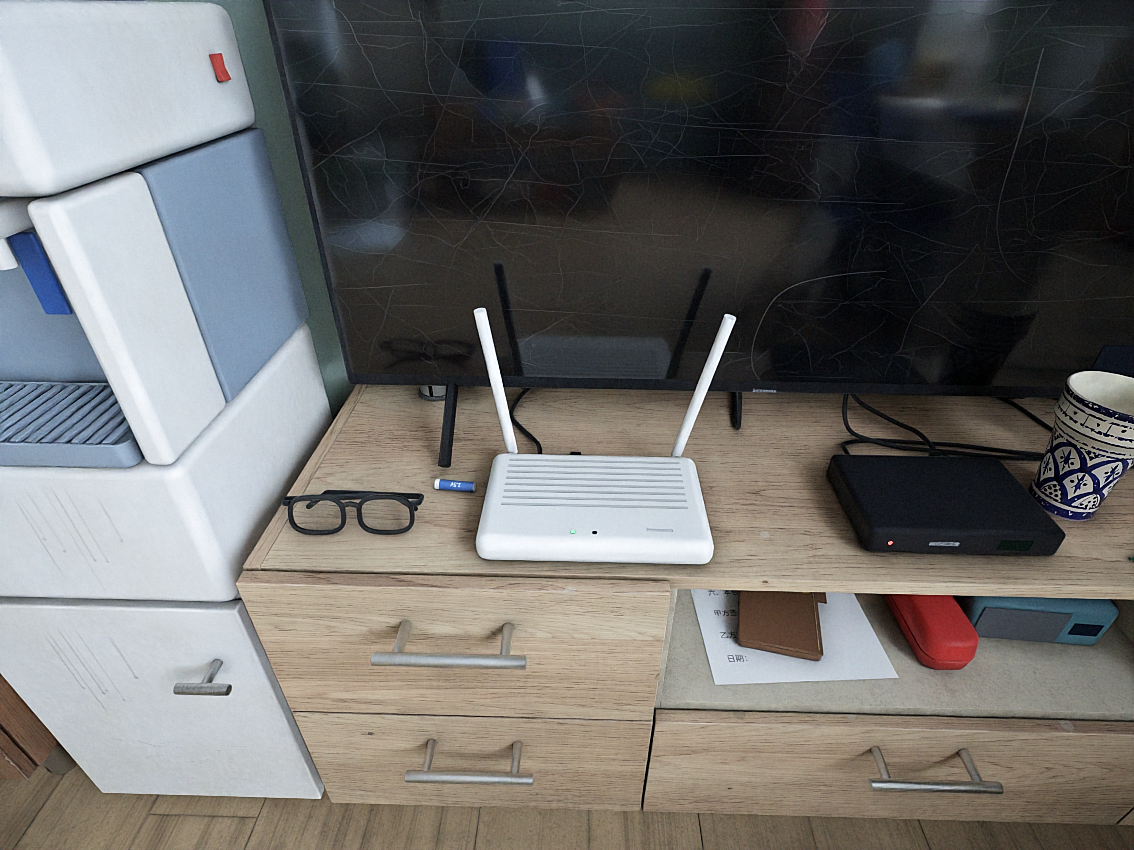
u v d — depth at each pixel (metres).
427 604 0.559
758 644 0.715
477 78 0.536
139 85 0.473
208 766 0.801
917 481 0.622
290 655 0.606
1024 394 0.701
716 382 0.701
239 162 0.611
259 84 0.683
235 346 0.611
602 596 0.548
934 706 0.666
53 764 0.870
